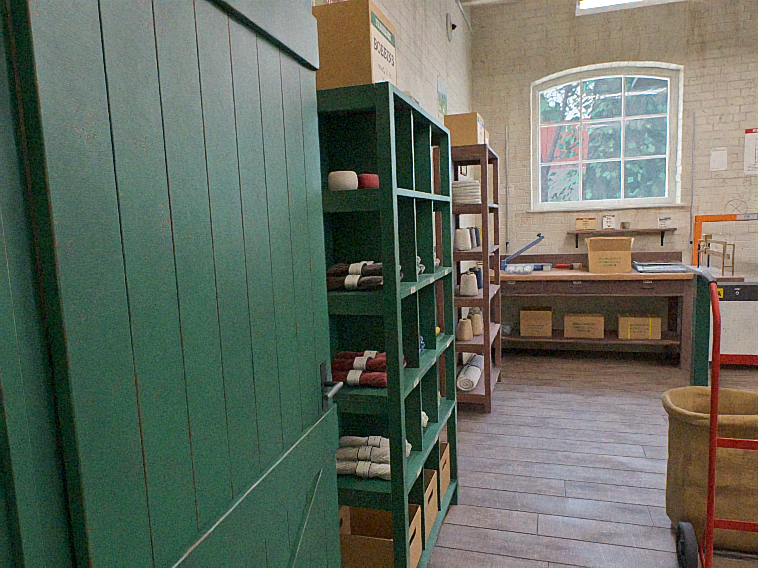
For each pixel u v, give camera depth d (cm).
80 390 68.6
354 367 191.6
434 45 400.9
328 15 175.7
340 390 185.7
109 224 73.7
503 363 546.6
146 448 80.5
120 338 75.5
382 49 184.7
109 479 73.3
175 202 87.7
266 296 118.5
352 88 167.8
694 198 536.4
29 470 63.5
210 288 97.3
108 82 73.7
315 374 146.0
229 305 103.6
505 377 498.6
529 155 576.6
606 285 507.8
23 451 62.8
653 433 359.4
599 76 566.1
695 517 232.9
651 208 548.8
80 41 69.1
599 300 574.7
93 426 70.6
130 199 77.6
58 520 68.8
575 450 338.4
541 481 300.7
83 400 69.1
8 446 61.2
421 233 233.7
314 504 140.3
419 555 212.9
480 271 446.7
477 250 407.5
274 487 117.5
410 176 200.6
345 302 178.0
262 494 112.1
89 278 70.2
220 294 100.5
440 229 401.5
